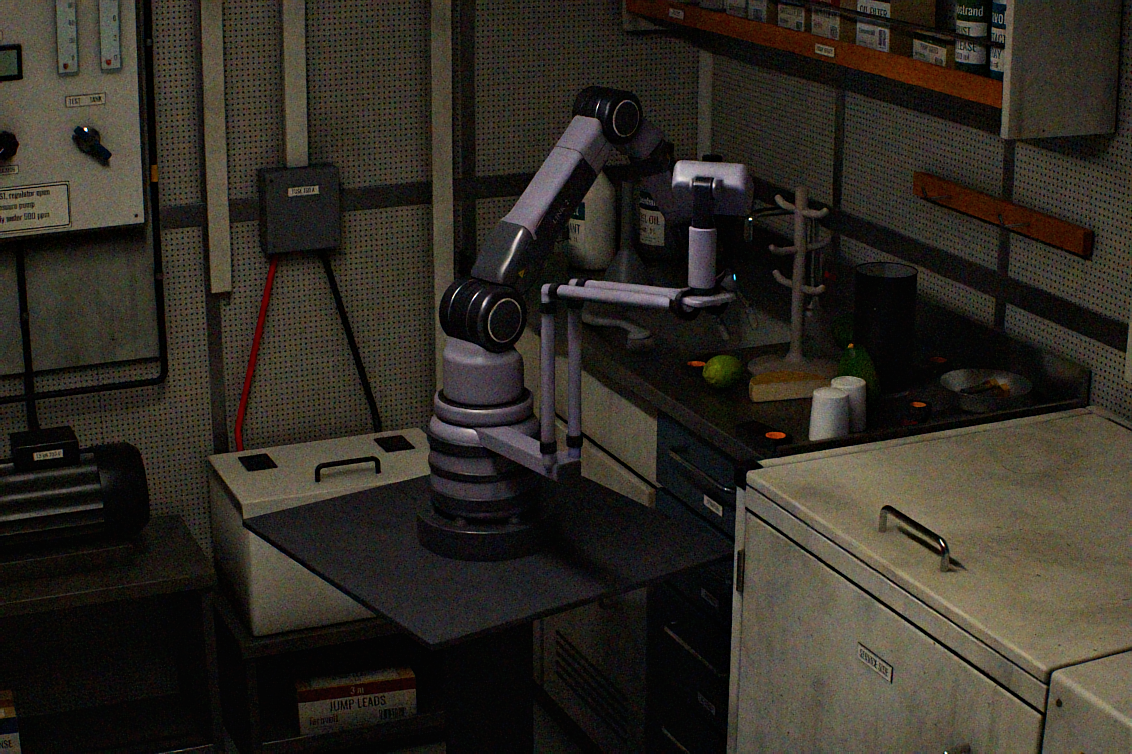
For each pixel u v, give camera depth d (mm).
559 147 2778
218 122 3541
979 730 2144
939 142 3241
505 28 3774
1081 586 2220
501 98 3813
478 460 2708
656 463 3155
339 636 3594
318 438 3855
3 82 3277
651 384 3100
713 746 3083
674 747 3225
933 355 3266
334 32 3628
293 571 3538
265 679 3956
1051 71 2715
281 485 3528
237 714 3682
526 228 2707
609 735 3484
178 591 3452
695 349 3609
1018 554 2317
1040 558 2304
